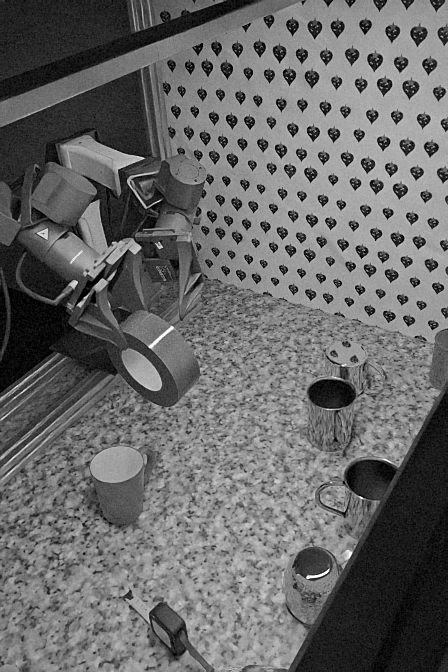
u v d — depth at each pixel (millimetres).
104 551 1058
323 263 1479
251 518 1091
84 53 475
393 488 157
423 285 1365
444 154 1190
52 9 2140
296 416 1280
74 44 2172
